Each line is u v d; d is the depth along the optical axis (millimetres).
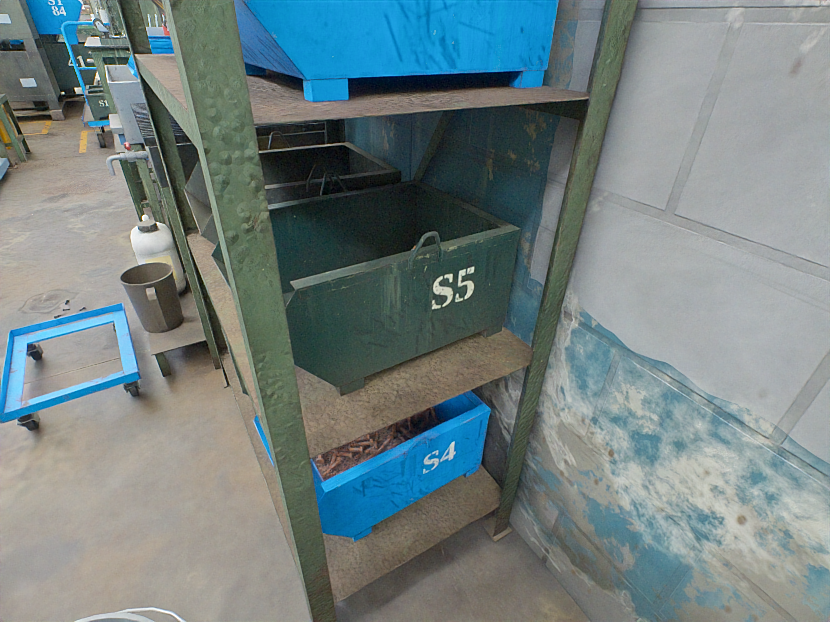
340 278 551
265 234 384
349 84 563
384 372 703
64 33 4022
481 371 710
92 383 1272
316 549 662
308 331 566
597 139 541
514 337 789
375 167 1052
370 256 926
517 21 515
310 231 824
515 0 501
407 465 847
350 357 628
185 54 295
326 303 560
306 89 438
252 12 373
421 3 445
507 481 899
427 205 892
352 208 848
